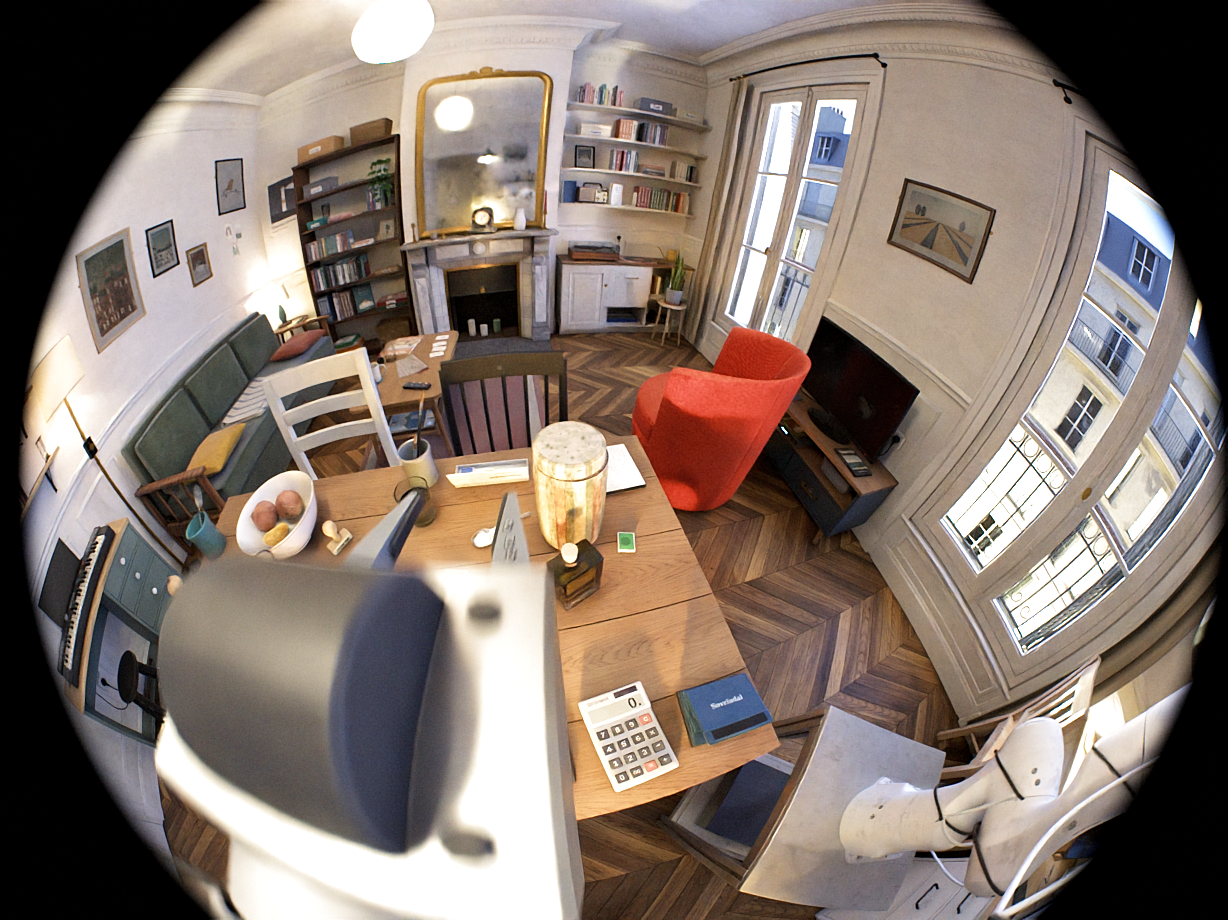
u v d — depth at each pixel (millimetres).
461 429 2009
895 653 1228
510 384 2409
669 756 402
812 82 920
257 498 518
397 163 1531
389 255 2255
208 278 946
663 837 728
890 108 649
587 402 2338
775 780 708
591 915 480
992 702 754
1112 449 325
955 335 969
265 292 1760
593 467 518
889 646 1257
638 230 2843
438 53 860
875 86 610
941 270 920
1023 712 486
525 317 2873
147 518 634
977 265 728
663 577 645
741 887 254
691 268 2896
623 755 400
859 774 382
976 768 448
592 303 2910
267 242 1525
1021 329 637
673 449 1416
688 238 2898
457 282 2478
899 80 469
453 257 2200
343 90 837
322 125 1012
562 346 2937
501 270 2537
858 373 1365
